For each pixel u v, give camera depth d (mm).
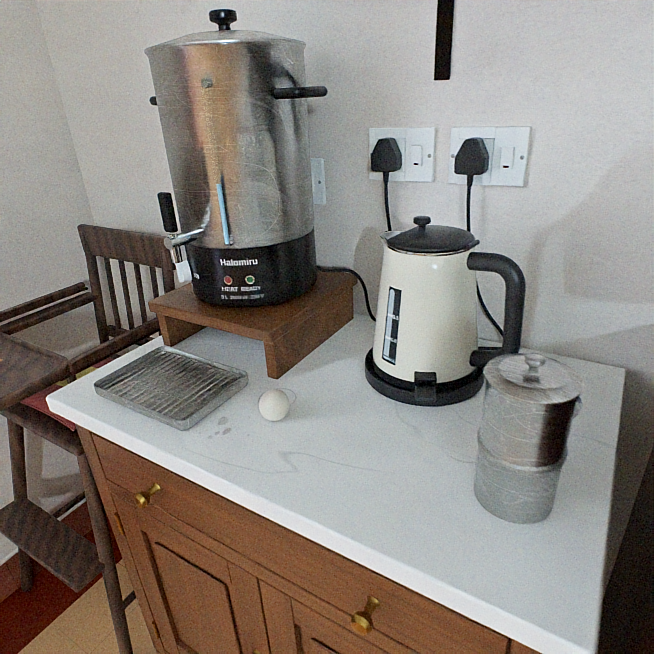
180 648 949
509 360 461
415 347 643
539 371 440
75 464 1424
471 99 702
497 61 665
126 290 1180
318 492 532
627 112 613
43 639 1203
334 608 579
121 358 834
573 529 472
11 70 1083
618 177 646
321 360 793
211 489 578
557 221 708
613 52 596
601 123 632
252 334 716
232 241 704
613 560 892
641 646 523
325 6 758
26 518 1149
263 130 653
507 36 647
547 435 425
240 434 630
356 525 489
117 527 859
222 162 659
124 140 1127
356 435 616
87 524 1488
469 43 674
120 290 1394
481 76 683
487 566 440
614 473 539
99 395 725
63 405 717
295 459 582
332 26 765
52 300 1182
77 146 1229
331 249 942
